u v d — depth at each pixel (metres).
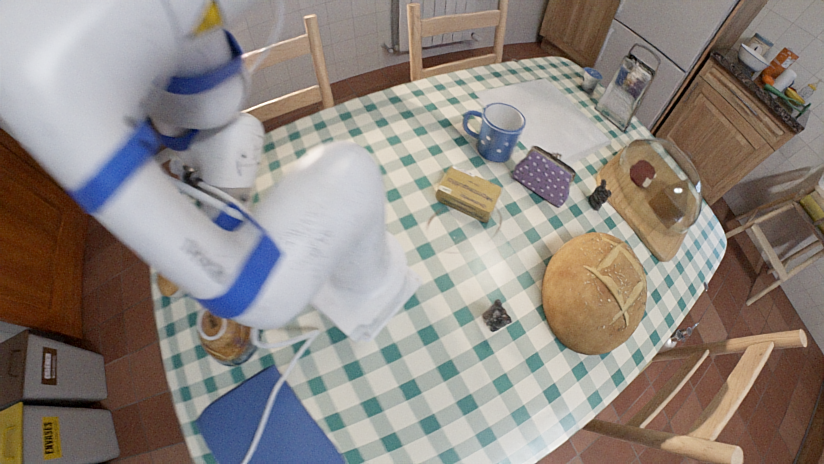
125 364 1.012
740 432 0.805
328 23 1.478
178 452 0.860
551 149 0.611
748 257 1.293
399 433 0.375
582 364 0.413
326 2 1.350
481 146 0.575
